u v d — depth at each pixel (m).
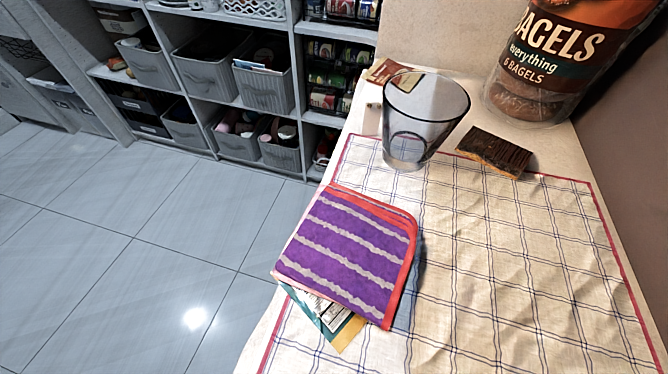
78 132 1.823
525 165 0.338
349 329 0.238
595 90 0.398
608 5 0.293
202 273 1.245
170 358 1.038
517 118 0.428
